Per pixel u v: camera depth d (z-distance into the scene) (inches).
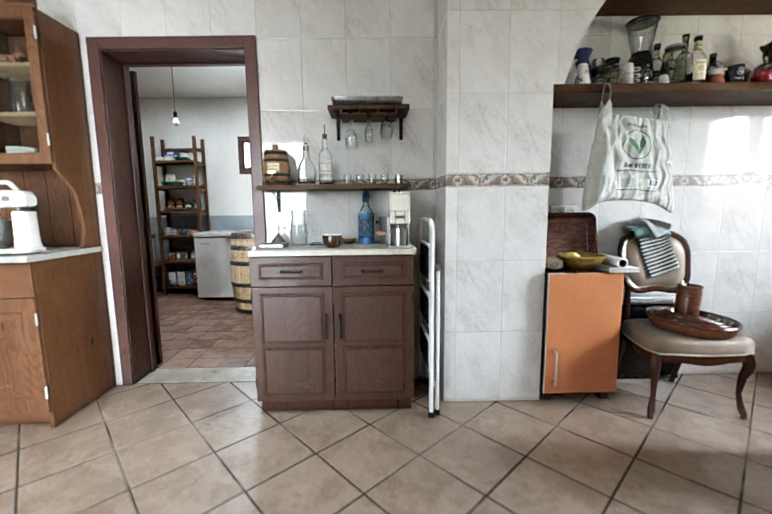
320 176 82.89
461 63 73.98
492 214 77.94
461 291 80.00
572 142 87.38
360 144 86.83
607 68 78.46
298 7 82.83
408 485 58.10
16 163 75.29
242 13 82.84
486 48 73.68
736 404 75.20
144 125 192.99
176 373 99.67
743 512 52.11
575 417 76.20
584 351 80.25
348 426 74.15
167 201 196.42
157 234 200.36
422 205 88.84
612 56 85.01
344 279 74.66
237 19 82.99
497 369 82.39
